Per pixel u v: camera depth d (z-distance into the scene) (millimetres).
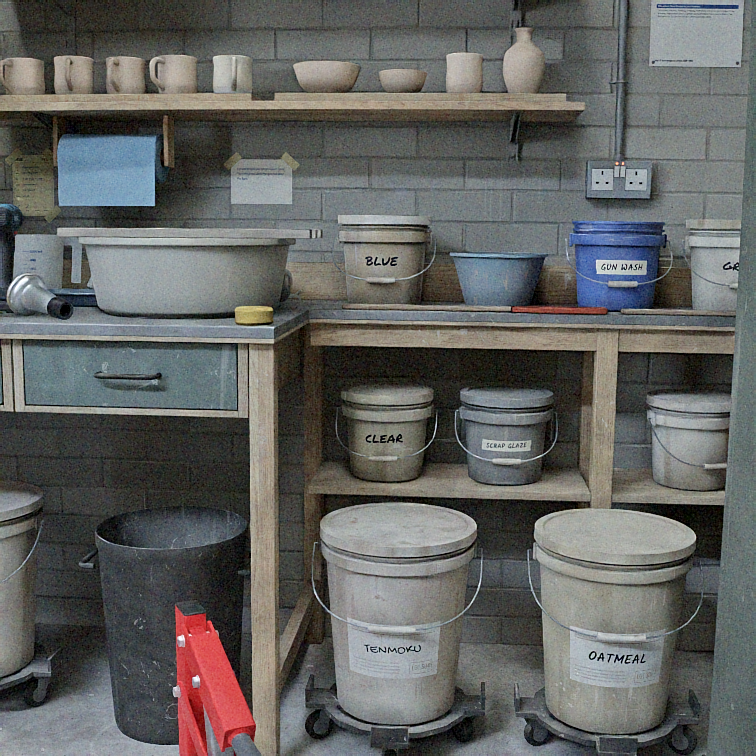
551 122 2372
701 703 2241
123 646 2019
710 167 2358
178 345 1824
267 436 1833
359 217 2193
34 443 2585
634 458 2470
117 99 2210
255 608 1881
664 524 2021
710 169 2359
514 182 2399
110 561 1998
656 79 2340
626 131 2362
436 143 2400
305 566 2523
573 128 2370
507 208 2409
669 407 2209
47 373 1851
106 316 1954
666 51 2326
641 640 1846
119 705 2067
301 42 2391
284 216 2453
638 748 2043
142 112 2246
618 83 2326
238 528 2189
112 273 1906
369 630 1884
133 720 2044
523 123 2378
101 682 2316
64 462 2586
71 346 1840
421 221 2214
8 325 1820
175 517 2255
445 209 2420
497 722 2152
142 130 2450
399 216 2182
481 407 2238
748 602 1396
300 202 2445
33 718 2136
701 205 2372
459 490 2224
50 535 2618
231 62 2245
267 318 1808
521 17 2344
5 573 2086
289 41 2393
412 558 1866
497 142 2389
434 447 2505
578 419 2467
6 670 2127
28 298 1903
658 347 2150
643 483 2297
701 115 2343
